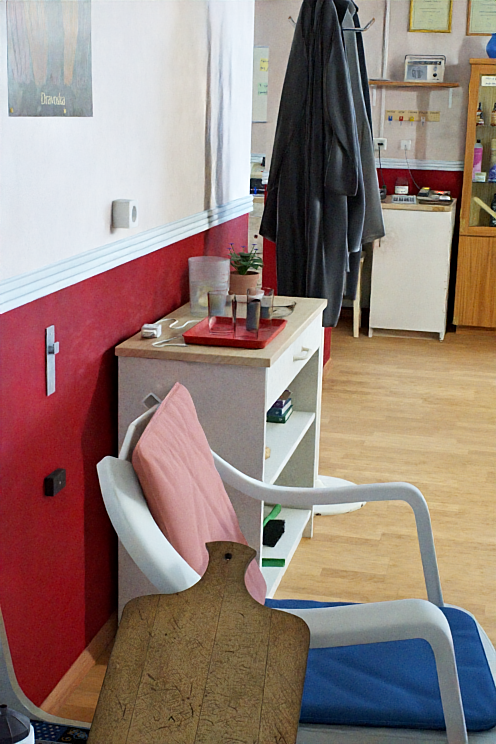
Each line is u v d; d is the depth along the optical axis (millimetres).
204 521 1774
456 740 1603
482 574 3280
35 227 2208
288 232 3452
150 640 1506
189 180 3255
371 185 3665
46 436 2347
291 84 3347
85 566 2643
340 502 2069
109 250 2601
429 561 2056
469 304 6570
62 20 2257
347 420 4817
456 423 4816
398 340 6453
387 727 1692
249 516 2692
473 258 6507
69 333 2429
